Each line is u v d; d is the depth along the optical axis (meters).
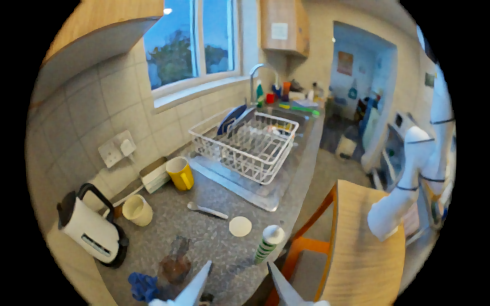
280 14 0.682
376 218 0.270
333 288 0.165
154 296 0.127
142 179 0.378
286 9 0.626
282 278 0.102
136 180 0.467
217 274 0.229
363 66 2.204
